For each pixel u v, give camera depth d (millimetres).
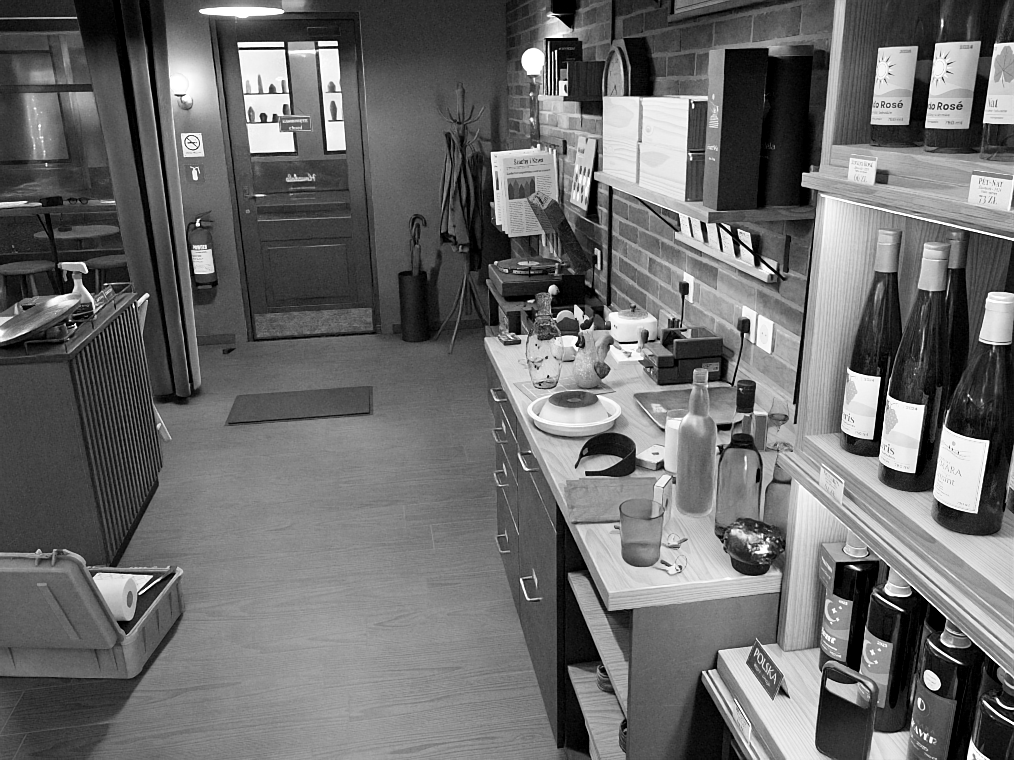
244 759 2325
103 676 2650
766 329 2206
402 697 2550
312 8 5600
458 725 2433
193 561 3315
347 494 3839
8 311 3433
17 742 2404
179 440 4477
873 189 1093
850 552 1374
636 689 1523
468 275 5864
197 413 4849
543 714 2469
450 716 2468
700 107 1980
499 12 5790
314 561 3297
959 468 1051
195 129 5712
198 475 4061
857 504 1232
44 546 3059
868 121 1233
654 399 2263
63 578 2311
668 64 2792
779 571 1497
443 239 5737
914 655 1279
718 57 1829
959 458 1048
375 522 3585
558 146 4355
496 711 2484
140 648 2681
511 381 2492
